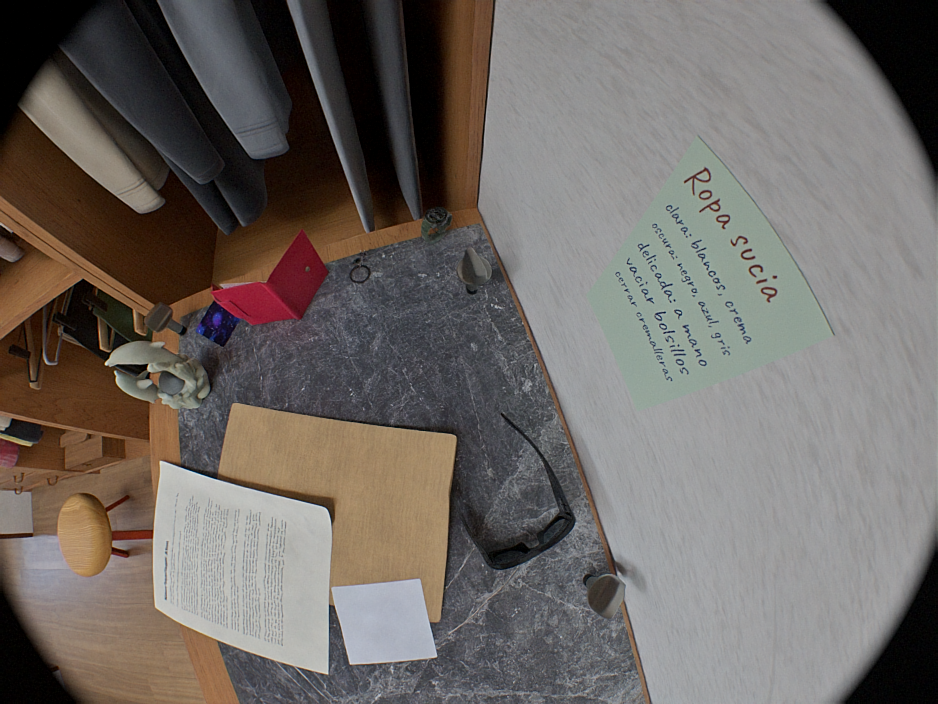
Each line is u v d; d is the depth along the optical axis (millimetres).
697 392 153
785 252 83
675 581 195
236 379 366
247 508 310
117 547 986
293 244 324
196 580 280
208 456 332
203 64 193
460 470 338
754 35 57
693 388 153
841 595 66
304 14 186
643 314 182
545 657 269
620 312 205
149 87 175
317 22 213
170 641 869
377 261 422
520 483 333
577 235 231
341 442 338
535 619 284
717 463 145
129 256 337
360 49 553
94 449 921
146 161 264
